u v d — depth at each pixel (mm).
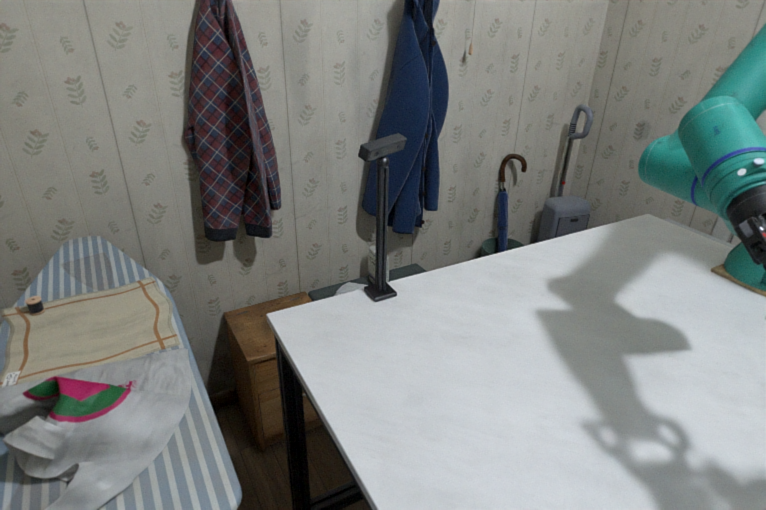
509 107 2178
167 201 1634
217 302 1878
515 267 1342
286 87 1668
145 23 1401
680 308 1185
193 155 1588
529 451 810
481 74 2033
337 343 1043
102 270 1332
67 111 1398
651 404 908
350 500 1493
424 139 1824
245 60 1521
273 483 1761
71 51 1346
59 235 1519
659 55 2062
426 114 1743
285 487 1748
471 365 991
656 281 1293
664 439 837
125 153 1514
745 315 1165
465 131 2115
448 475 767
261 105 1585
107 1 1339
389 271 2179
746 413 893
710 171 746
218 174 1591
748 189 695
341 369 973
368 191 1916
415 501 727
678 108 2042
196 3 1441
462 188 2241
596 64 2323
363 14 1693
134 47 1412
